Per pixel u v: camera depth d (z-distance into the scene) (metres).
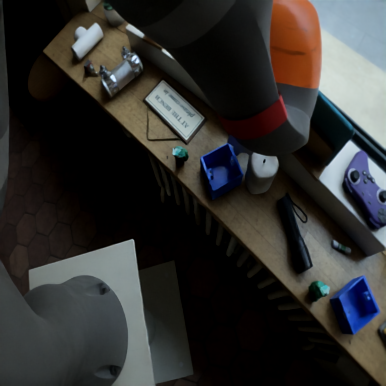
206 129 0.684
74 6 0.964
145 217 1.339
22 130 1.645
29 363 0.245
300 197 0.598
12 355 0.228
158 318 1.186
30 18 1.631
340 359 0.787
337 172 0.523
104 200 1.399
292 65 0.255
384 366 0.462
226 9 0.166
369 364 0.469
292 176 0.604
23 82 1.776
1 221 1.479
